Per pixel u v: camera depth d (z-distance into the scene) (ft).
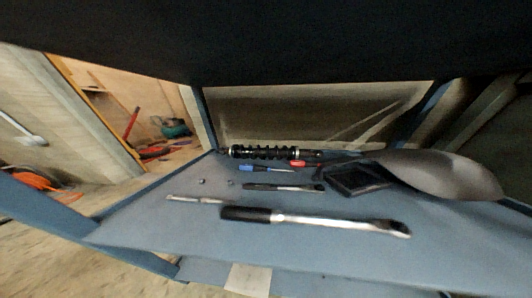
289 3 0.281
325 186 0.968
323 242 0.566
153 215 0.718
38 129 2.221
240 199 0.838
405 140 1.427
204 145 2.025
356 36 0.414
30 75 1.980
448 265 0.481
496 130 1.085
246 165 1.167
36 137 2.290
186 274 1.185
